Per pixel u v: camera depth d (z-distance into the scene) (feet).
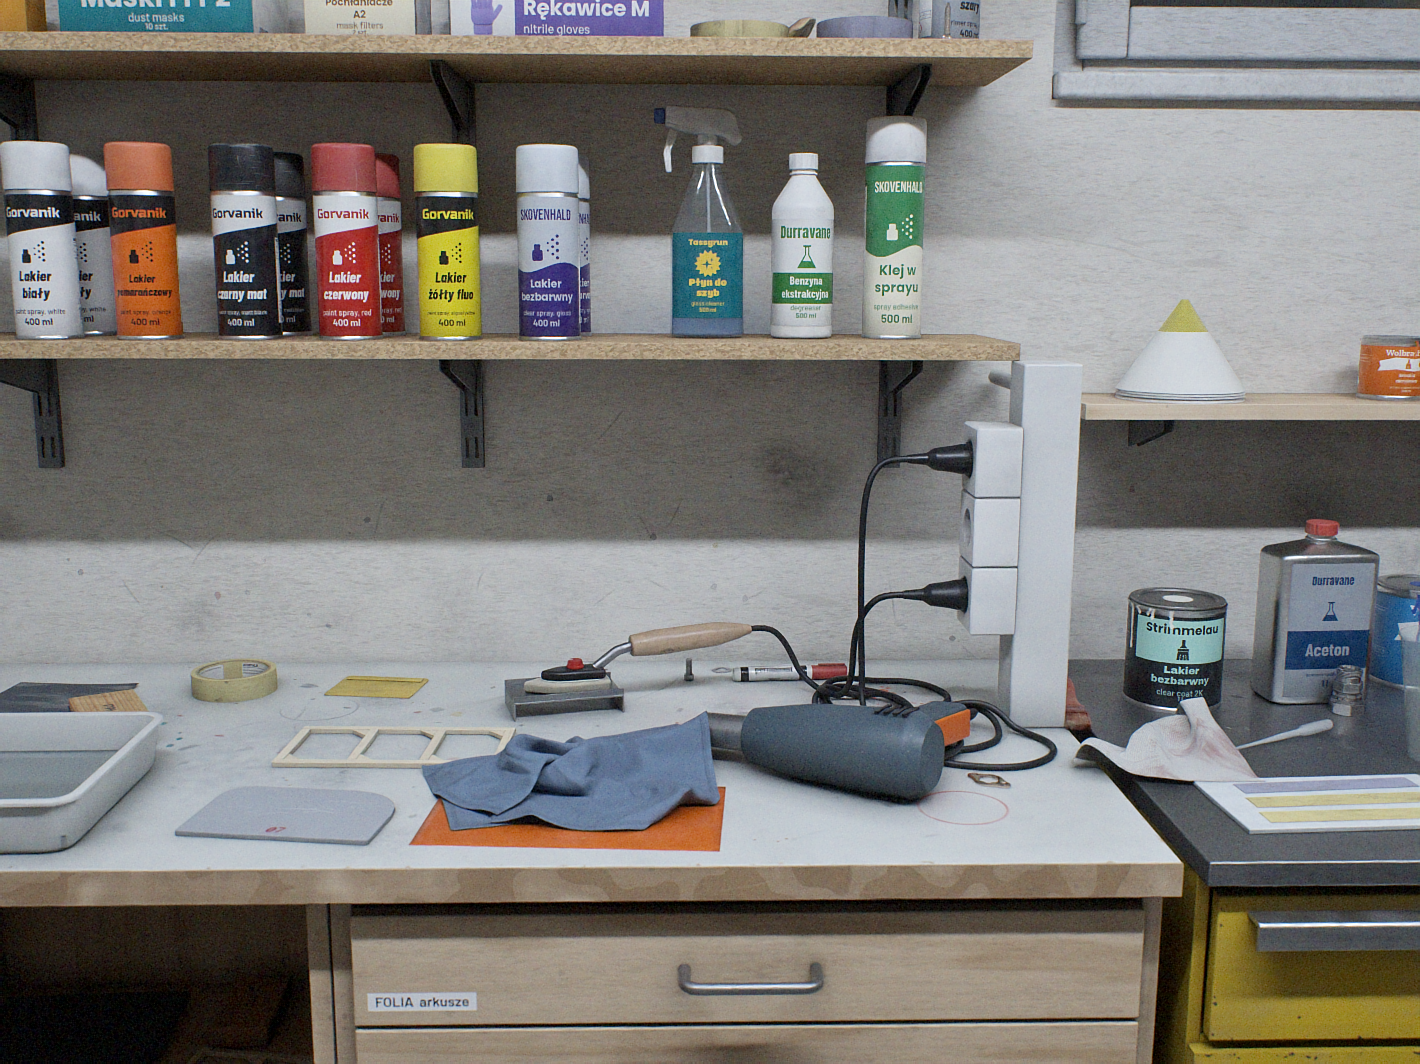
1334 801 4.150
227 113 5.299
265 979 5.710
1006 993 3.885
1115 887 3.771
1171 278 5.503
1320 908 3.845
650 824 3.986
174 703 5.109
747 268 5.454
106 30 4.666
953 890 3.760
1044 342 5.536
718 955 3.842
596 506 5.609
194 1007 5.654
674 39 4.564
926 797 4.221
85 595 5.621
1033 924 3.850
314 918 3.852
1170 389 5.134
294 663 5.635
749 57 4.613
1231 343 5.556
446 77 4.782
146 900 3.706
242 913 5.804
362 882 3.713
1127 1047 3.925
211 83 5.278
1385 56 5.826
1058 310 5.514
